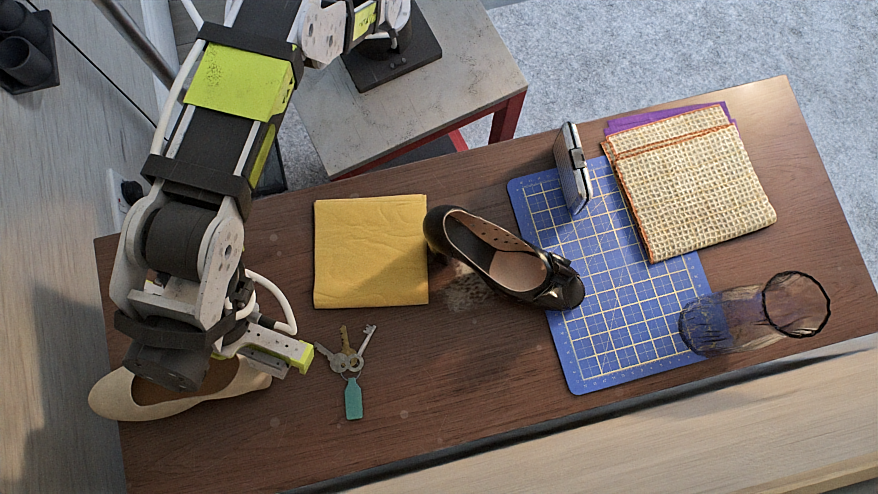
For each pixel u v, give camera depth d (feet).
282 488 2.473
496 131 3.592
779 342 2.618
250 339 1.947
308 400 2.552
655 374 2.585
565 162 2.605
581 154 2.528
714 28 5.910
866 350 2.673
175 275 1.505
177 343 1.499
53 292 2.947
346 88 3.061
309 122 3.019
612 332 2.611
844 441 1.178
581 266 2.675
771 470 1.107
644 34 5.891
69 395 2.871
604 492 1.279
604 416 2.792
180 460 2.495
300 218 2.729
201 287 1.454
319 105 3.039
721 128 2.787
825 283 2.677
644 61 5.826
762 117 2.853
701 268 2.677
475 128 5.661
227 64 1.627
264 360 1.959
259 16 1.692
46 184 3.120
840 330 2.631
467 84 3.070
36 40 2.997
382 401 2.553
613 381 2.565
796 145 2.822
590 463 1.668
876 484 0.750
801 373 2.457
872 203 5.521
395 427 2.529
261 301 2.644
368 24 2.352
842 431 1.265
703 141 2.772
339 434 2.522
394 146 2.995
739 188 2.723
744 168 2.744
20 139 2.989
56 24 3.657
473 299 2.652
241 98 1.596
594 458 1.731
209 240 1.451
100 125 3.914
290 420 2.533
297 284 2.662
